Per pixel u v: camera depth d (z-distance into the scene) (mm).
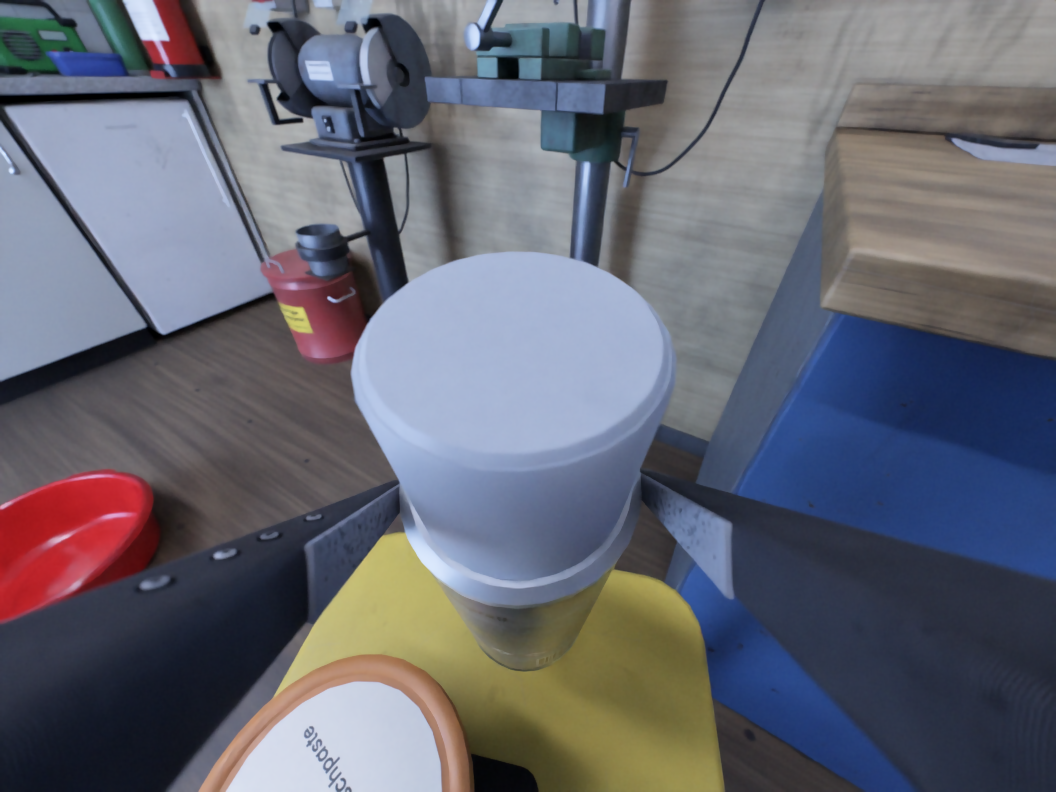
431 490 60
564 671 253
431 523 76
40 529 967
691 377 1110
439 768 159
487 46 446
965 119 595
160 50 1262
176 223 1578
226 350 1656
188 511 1063
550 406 57
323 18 1080
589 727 232
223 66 1377
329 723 169
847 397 306
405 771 158
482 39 433
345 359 1605
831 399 313
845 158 432
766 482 388
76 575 924
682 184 859
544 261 82
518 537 67
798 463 358
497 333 67
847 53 638
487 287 76
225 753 161
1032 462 268
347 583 294
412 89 837
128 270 1503
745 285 906
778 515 64
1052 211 275
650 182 889
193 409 1374
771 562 54
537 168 1004
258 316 1881
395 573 300
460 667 254
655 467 1206
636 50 773
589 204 823
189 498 1095
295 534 64
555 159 969
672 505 86
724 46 707
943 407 277
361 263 1593
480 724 232
